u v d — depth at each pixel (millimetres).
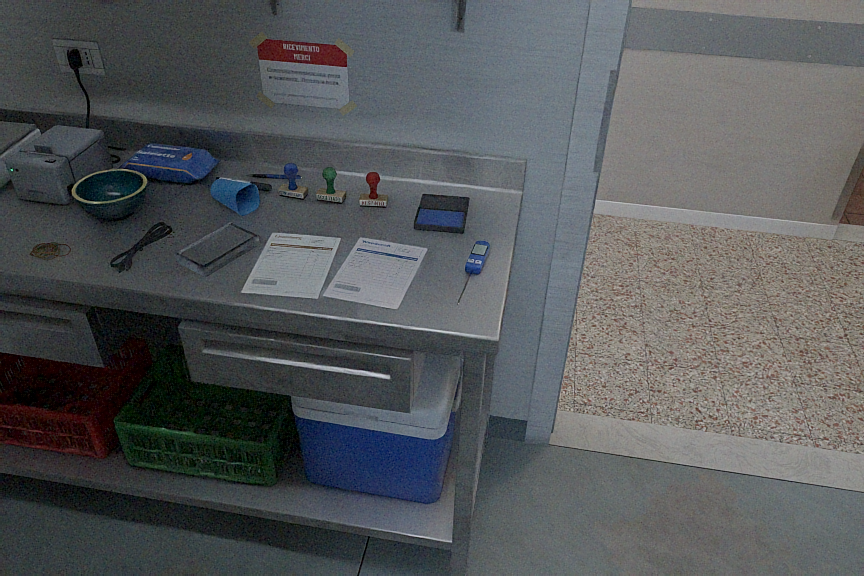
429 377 1660
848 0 2641
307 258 1440
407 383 1381
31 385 2059
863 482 2139
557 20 1468
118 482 1812
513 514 2020
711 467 2170
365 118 1676
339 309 1315
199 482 1818
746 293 2877
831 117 2902
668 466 2169
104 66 1713
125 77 1724
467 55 1545
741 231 3251
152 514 1993
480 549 1930
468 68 1561
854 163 2996
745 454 2214
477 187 1687
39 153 1562
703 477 2139
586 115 1564
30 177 1548
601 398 2391
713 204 3221
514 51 1522
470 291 1367
